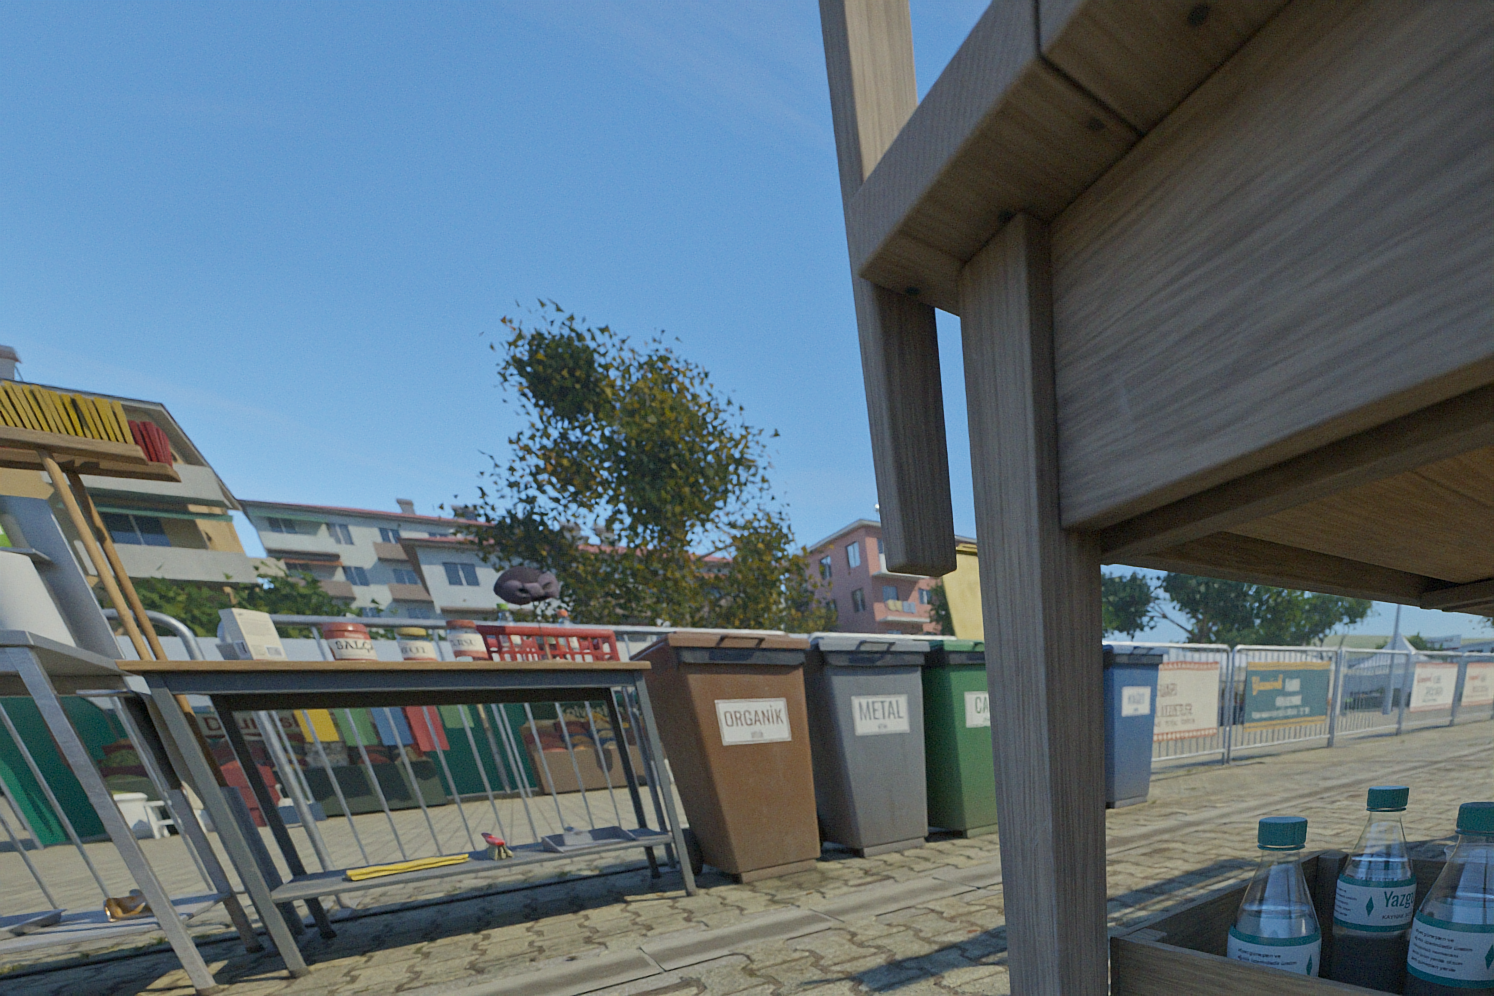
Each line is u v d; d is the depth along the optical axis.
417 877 1.859
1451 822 2.607
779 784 2.487
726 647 2.215
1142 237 0.255
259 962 1.933
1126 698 3.607
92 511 1.749
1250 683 6.323
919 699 2.802
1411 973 0.478
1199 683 5.815
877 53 0.296
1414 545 0.458
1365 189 0.201
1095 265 0.273
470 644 1.879
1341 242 0.209
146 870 1.540
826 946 1.653
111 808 1.488
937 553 0.371
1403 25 0.185
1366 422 0.228
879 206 0.285
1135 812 3.591
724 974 1.501
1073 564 0.335
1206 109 0.227
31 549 1.607
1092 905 0.406
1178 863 2.262
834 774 2.761
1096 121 0.239
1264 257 0.226
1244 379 0.242
